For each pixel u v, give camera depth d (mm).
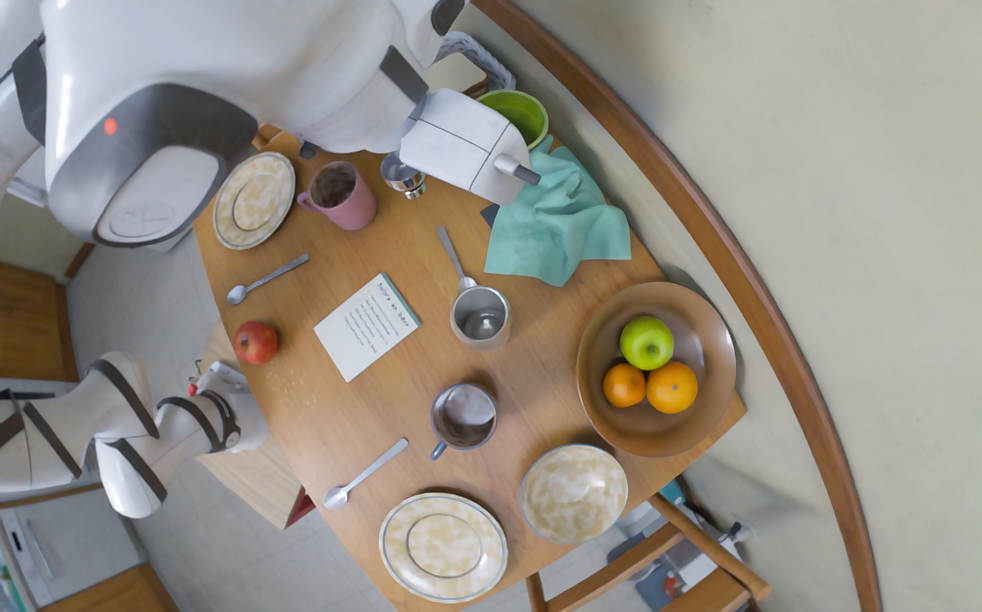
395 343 533
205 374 621
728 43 217
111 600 665
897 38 92
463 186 211
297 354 533
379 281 546
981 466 119
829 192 218
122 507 282
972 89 62
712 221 367
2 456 107
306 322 540
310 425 517
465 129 203
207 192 119
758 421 511
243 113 106
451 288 549
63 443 202
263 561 1130
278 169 568
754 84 223
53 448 184
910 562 217
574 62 397
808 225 258
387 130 177
